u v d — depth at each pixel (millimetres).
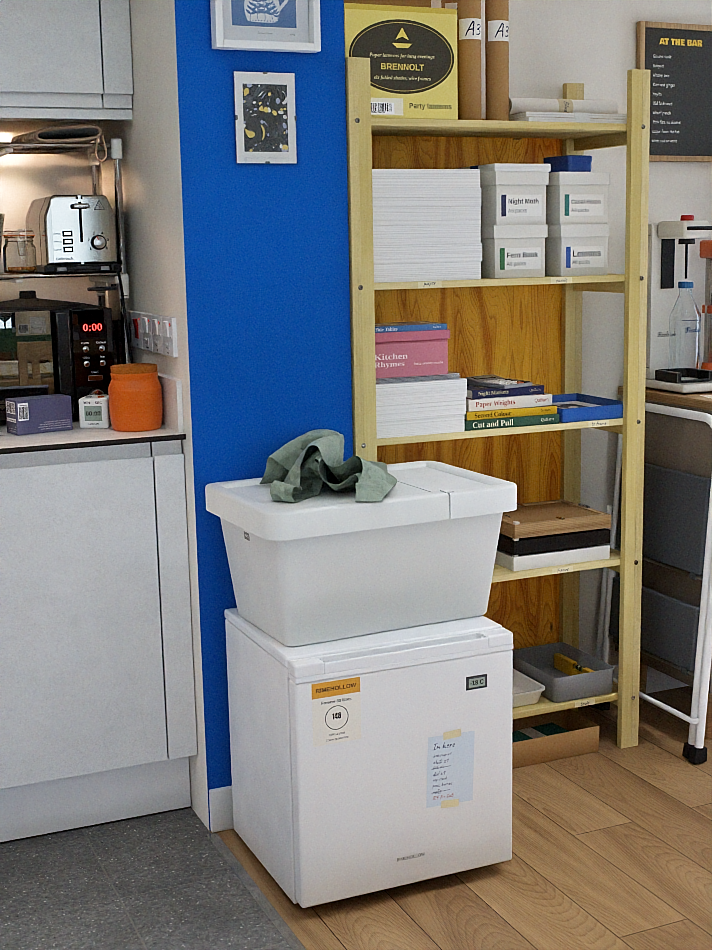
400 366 2994
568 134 3223
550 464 3521
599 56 3415
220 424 2819
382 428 2996
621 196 3508
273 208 2791
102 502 2805
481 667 2616
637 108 3105
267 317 2824
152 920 2567
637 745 3404
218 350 2792
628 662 3350
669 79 3490
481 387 3168
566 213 3126
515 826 2950
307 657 2499
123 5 2944
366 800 2558
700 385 3360
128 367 2857
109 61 2951
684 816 2980
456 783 2635
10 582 2752
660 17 3471
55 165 3293
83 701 2857
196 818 3024
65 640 2819
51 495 2758
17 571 2754
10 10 2849
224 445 2830
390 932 2506
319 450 2621
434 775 2611
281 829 2610
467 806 2655
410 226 2942
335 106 2811
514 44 3311
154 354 3022
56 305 3064
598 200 3155
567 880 2695
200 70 2682
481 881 2699
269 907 2609
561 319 3464
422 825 2619
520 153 3340
